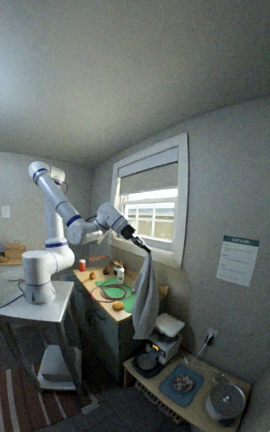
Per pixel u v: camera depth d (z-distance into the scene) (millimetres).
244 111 498
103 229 677
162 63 377
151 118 838
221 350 591
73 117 802
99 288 956
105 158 1633
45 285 633
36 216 1514
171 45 273
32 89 448
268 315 440
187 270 841
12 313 446
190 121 780
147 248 652
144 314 647
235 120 552
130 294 905
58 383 547
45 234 1618
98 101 663
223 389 358
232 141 592
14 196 1286
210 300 705
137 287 669
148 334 668
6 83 330
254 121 471
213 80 414
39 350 886
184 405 352
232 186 626
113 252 1521
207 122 688
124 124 931
